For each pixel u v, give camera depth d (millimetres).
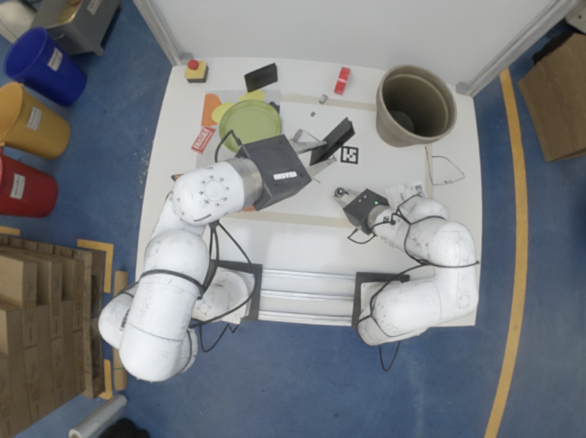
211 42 862
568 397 1501
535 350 1553
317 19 732
